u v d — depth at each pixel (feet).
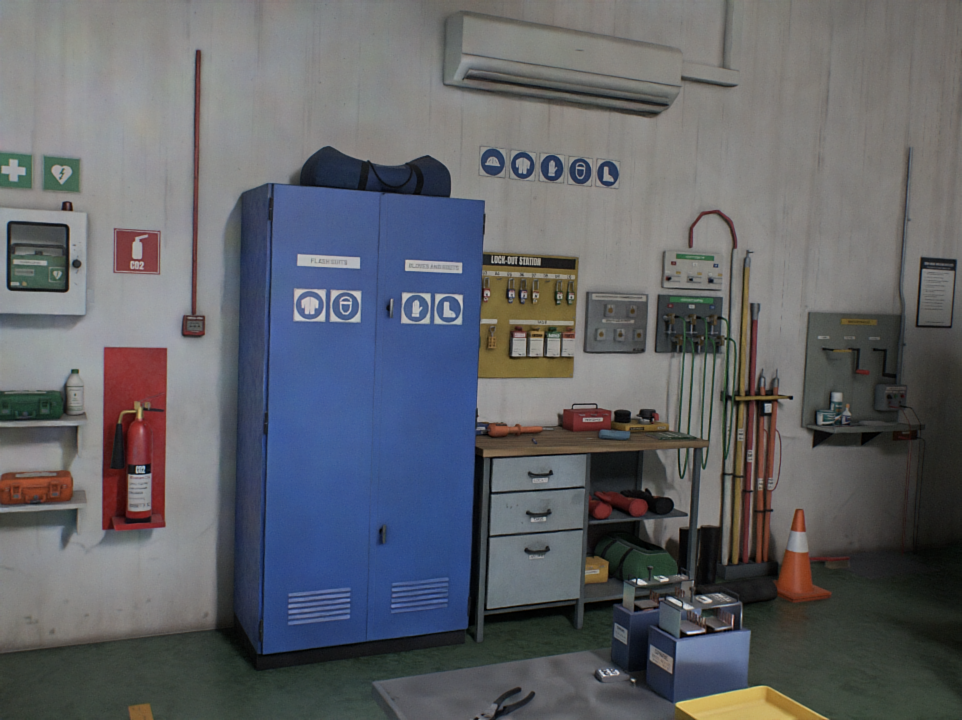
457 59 14.495
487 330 15.671
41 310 12.292
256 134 13.887
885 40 18.852
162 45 13.247
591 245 16.419
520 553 14.200
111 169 13.106
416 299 13.112
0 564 12.939
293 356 12.466
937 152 19.713
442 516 13.566
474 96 15.274
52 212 12.249
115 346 13.321
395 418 13.139
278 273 12.292
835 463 19.247
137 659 12.993
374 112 14.603
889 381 19.602
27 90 12.593
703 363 17.641
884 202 19.207
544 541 14.357
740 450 17.894
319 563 12.855
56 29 12.677
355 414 12.891
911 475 20.194
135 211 13.281
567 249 16.227
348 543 13.005
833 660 13.955
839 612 16.123
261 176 13.968
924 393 20.150
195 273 13.626
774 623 15.448
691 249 17.310
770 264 18.109
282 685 12.344
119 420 13.023
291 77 14.029
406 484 13.291
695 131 17.128
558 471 14.357
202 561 14.080
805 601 16.641
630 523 17.115
